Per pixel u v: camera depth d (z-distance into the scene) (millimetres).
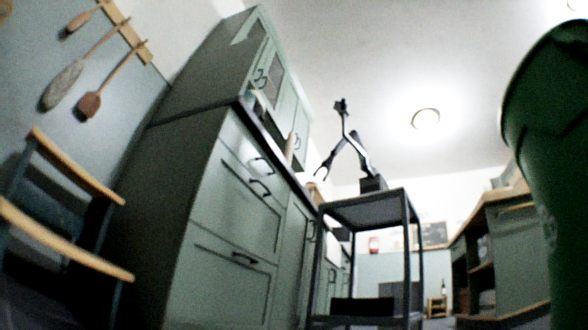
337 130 3505
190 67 1306
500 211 1039
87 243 542
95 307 394
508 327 671
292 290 1149
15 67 388
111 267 415
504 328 684
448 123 2989
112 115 876
